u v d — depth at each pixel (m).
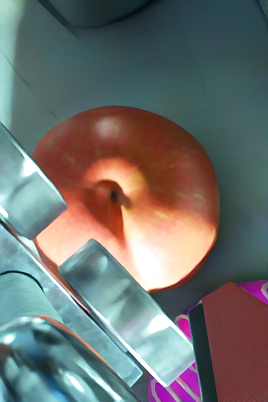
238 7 0.349
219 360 0.057
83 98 0.352
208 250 0.309
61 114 0.352
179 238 0.287
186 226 0.286
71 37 0.351
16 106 0.352
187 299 0.357
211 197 0.296
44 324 0.056
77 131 0.285
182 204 0.284
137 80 0.351
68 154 0.282
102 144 0.280
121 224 0.284
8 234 0.117
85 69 0.351
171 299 0.357
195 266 0.308
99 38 0.350
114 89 0.352
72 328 0.126
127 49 0.351
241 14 0.349
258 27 0.349
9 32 0.351
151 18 0.350
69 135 0.285
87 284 0.125
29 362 0.051
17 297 0.107
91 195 0.280
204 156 0.300
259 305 0.061
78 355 0.052
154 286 0.305
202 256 0.307
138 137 0.282
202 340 0.064
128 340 0.124
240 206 0.354
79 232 0.281
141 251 0.286
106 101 0.352
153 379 0.330
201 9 0.349
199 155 0.296
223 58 0.350
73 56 0.351
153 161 0.282
